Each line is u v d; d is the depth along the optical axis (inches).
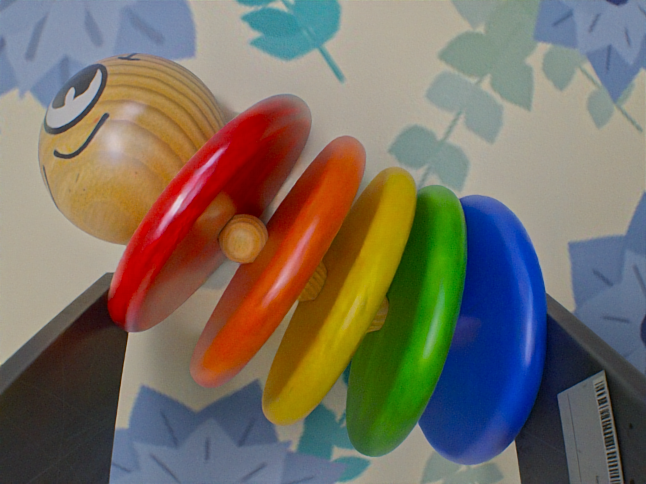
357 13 4.86
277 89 4.90
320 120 4.97
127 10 4.65
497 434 3.22
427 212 3.59
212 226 3.41
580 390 2.62
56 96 3.37
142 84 3.28
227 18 4.76
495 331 3.36
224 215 3.50
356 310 2.92
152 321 3.76
